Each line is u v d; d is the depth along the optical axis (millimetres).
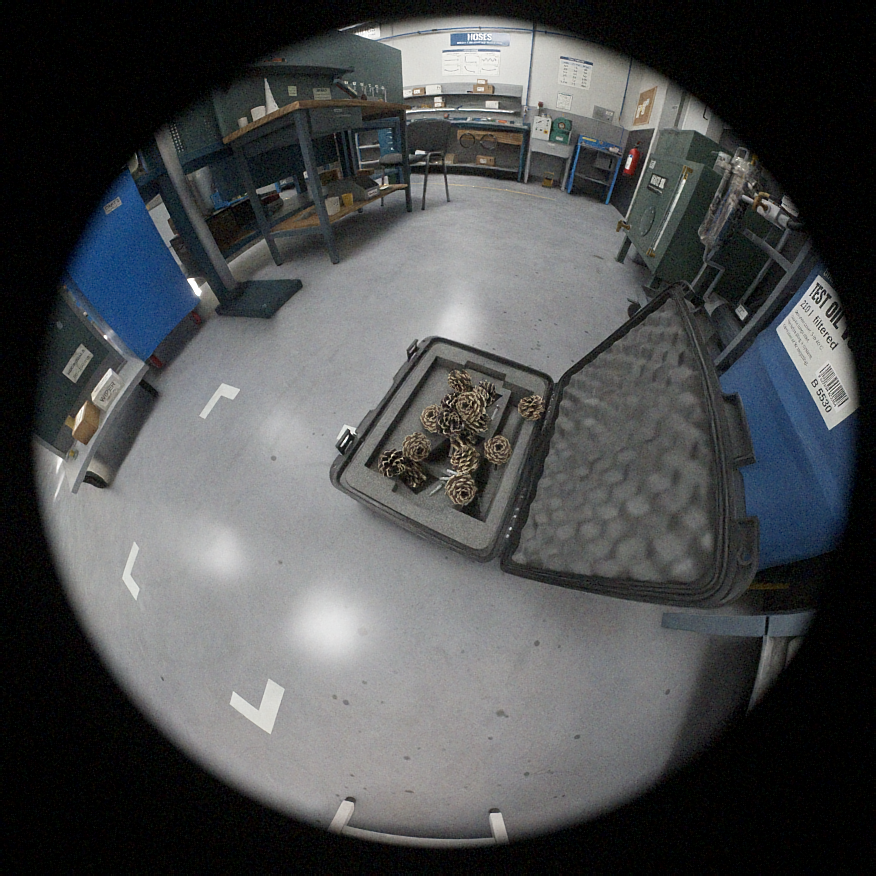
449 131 1387
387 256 1277
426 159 1450
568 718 346
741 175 249
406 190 1600
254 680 369
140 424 733
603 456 349
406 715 368
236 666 378
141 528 519
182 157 444
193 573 483
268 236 1144
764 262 501
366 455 547
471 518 482
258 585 496
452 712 374
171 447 681
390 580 527
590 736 309
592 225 1837
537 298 1057
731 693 255
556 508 395
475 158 3015
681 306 286
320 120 625
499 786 257
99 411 541
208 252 820
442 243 1365
